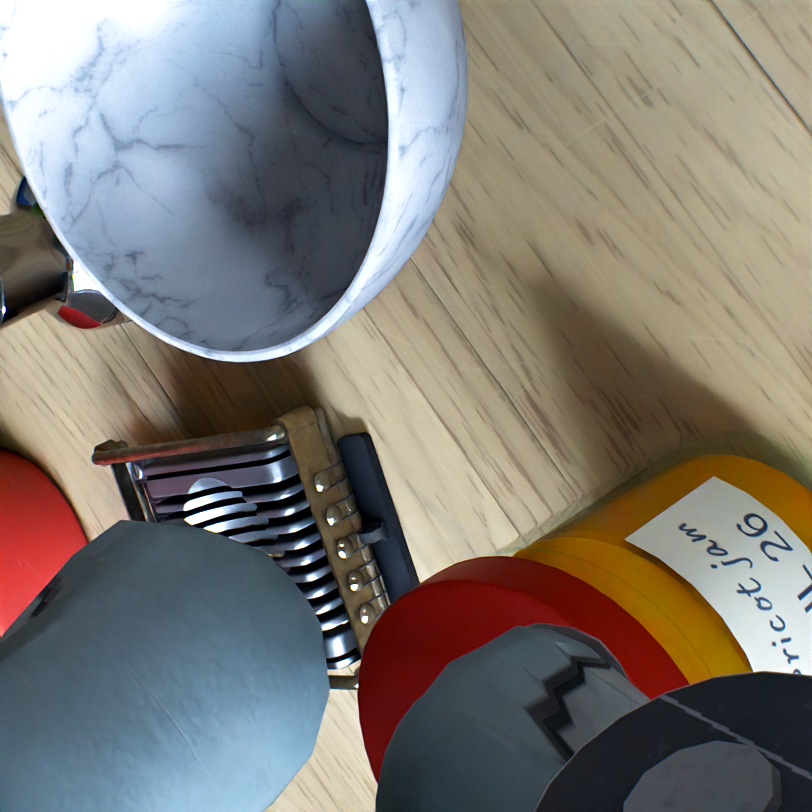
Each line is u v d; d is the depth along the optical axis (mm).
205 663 68
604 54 386
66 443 573
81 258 427
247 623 69
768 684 74
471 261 432
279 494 471
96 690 67
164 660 67
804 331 376
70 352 554
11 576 556
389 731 361
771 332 382
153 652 67
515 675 84
